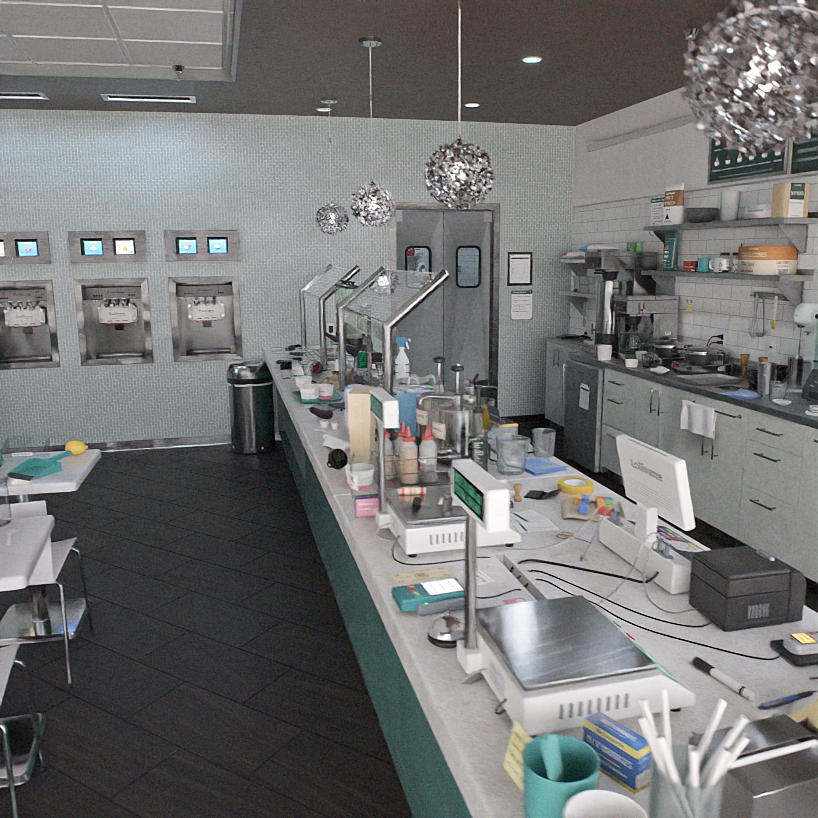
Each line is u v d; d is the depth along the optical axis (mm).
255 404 6339
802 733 1095
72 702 2825
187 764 2476
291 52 4409
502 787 1123
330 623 3448
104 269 6264
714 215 5008
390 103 5944
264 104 5915
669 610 1682
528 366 7392
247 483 5606
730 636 1561
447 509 2032
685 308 5529
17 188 5981
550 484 2625
